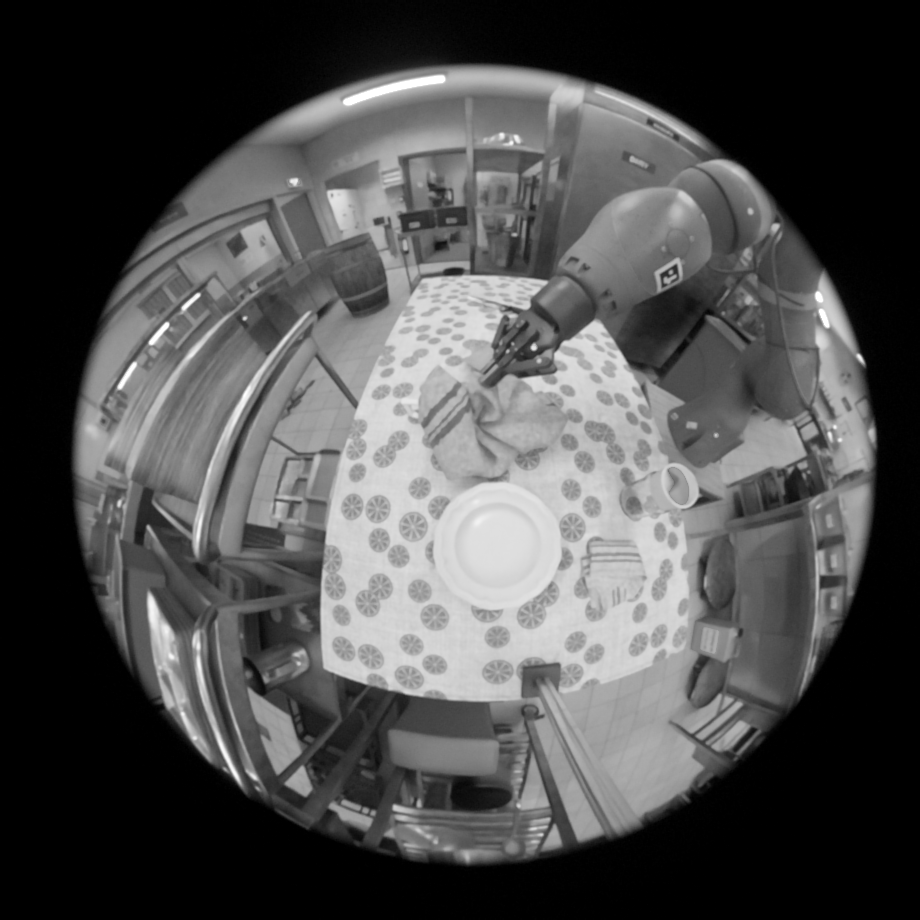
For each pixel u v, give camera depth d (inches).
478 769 8.54
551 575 9.42
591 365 17.36
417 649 8.93
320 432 49.95
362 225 125.93
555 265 31.96
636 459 13.36
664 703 17.72
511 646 9.01
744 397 9.59
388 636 9.19
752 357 6.91
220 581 13.92
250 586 14.95
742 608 20.78
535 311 8.22
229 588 13.33
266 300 43.08
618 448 13.74
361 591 10.24
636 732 15.24
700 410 14.48
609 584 9.78
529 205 34.53
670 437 18.55
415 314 21.44
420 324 20.29
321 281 68.88
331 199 67.91
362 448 14.03
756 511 30.32
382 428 14.65
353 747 7.69
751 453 45.39
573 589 10.19
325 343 69.12
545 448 13.79
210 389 6.61
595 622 9.21
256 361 10.09
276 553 10.99
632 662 7.61
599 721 19.75
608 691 23.42
